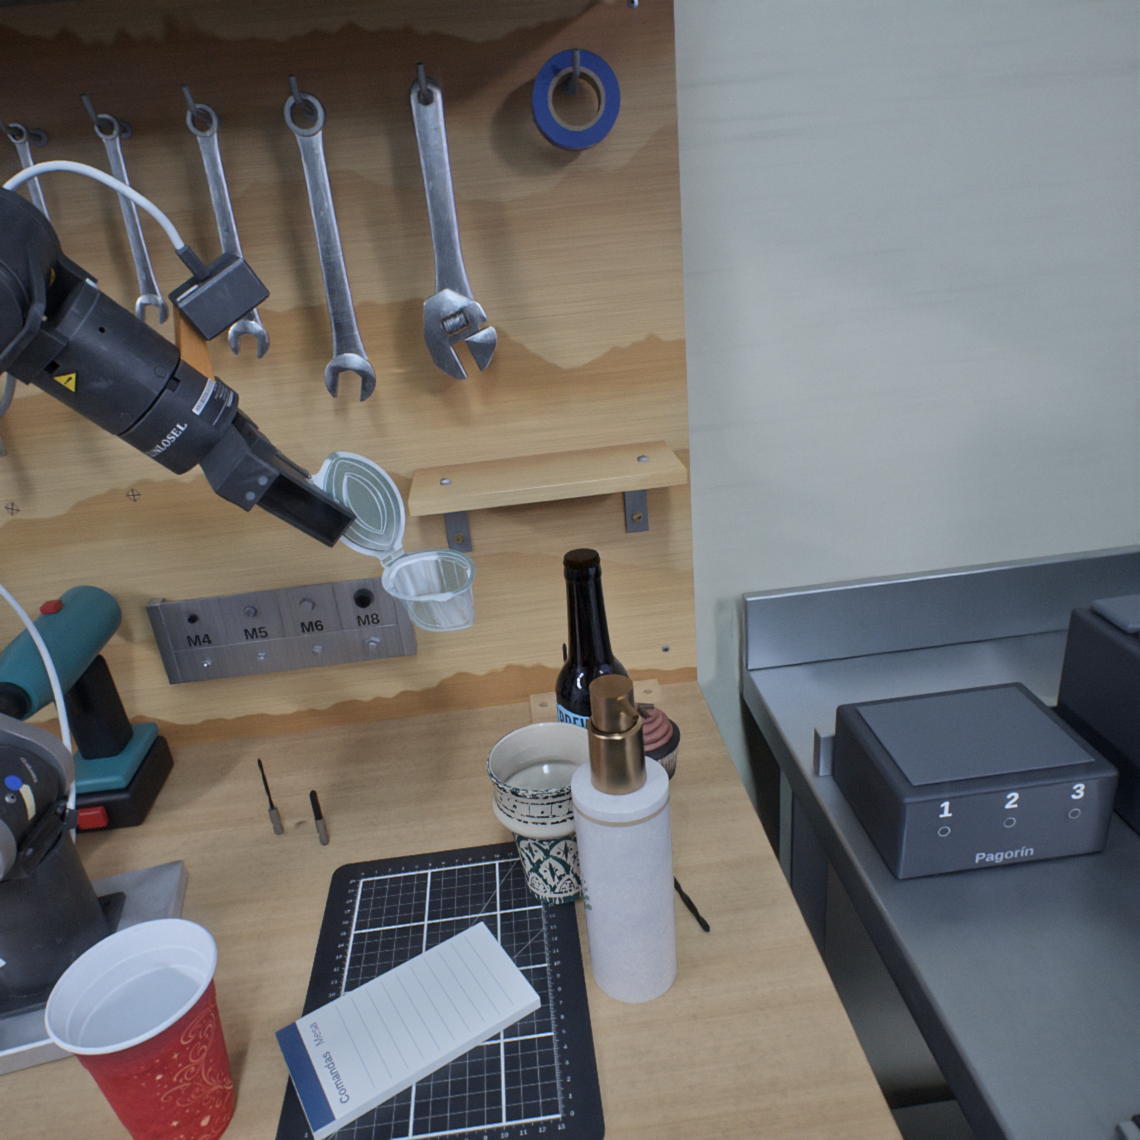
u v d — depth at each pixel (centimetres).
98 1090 50.7
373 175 65.7
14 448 71.2
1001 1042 48.3
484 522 77.4
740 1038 50.0
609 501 77.7
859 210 73.7
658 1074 48.5
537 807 55.0
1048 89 71.3
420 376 71.9
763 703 81.5
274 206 66.0
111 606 73.8
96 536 74.7
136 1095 43.0
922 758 60.2
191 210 65.6
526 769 62.1
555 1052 50.0
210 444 46.8
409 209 66.9
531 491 67.1
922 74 70.0
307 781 76.5
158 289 64.2
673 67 64.7
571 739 60.8
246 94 62.9
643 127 66.1
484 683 83.9
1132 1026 48.5
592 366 72.8
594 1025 51.7
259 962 58.4
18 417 70.3
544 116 61.5
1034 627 87.6
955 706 65.5
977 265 76.4
